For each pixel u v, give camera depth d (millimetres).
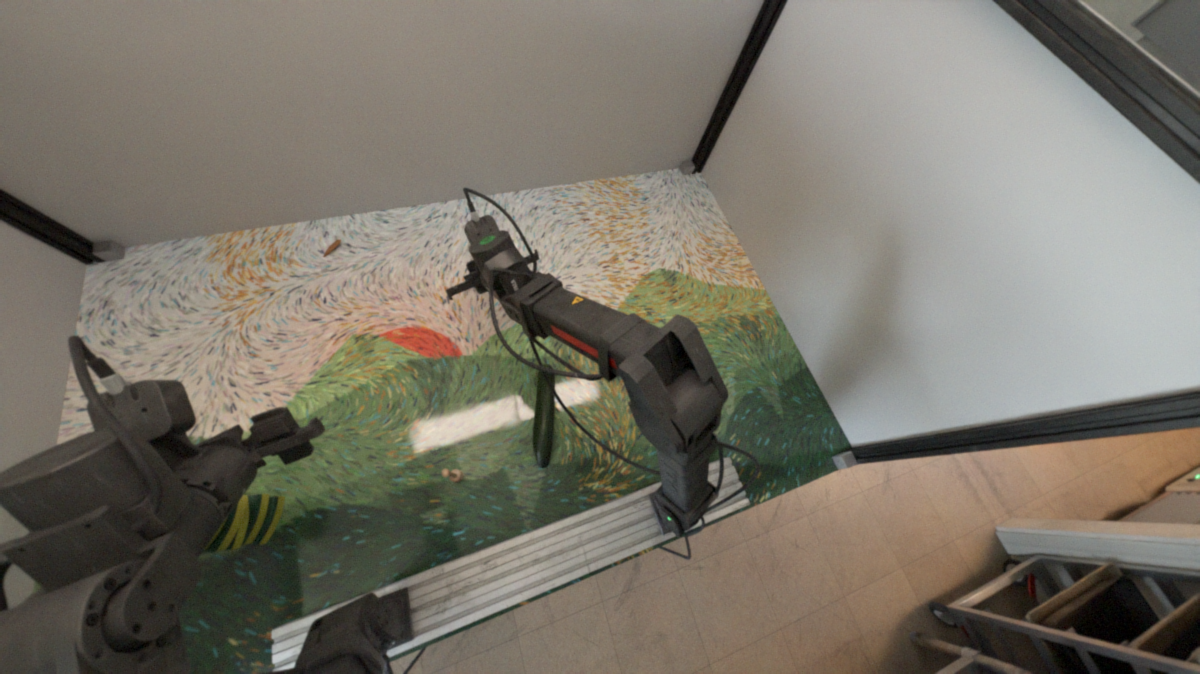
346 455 659
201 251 765
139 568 227
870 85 603
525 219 918
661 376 372
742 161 910
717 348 855
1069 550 1433
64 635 188
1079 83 406
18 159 564
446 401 721
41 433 587
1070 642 1062
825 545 1530
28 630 188
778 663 1345
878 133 609
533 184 946
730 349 859
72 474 222
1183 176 361
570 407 752
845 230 703
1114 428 423
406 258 828
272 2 503
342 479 644
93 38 478
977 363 557
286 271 776
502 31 621
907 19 536
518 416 730
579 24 649
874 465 1700
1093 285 432
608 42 692
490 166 855
